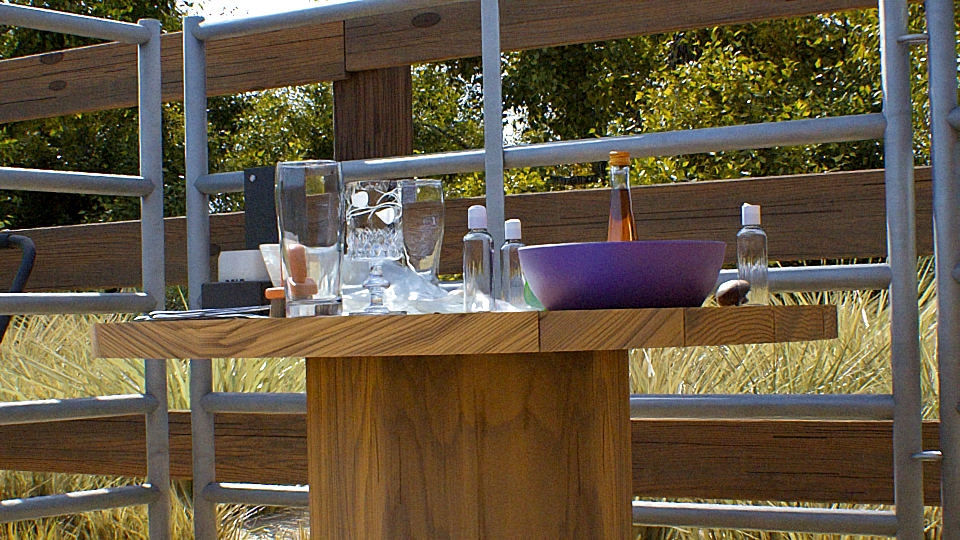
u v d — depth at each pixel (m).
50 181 3.116
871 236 2.674
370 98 3.257
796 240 2.745
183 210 21.868
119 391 6.257
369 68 3.240
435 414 1.983
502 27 3.062
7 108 3.802
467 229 3.104
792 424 2.749
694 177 17.086
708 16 2.834
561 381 2.011
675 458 2.867
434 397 1.984
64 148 36.200
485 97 2.921
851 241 2.693
